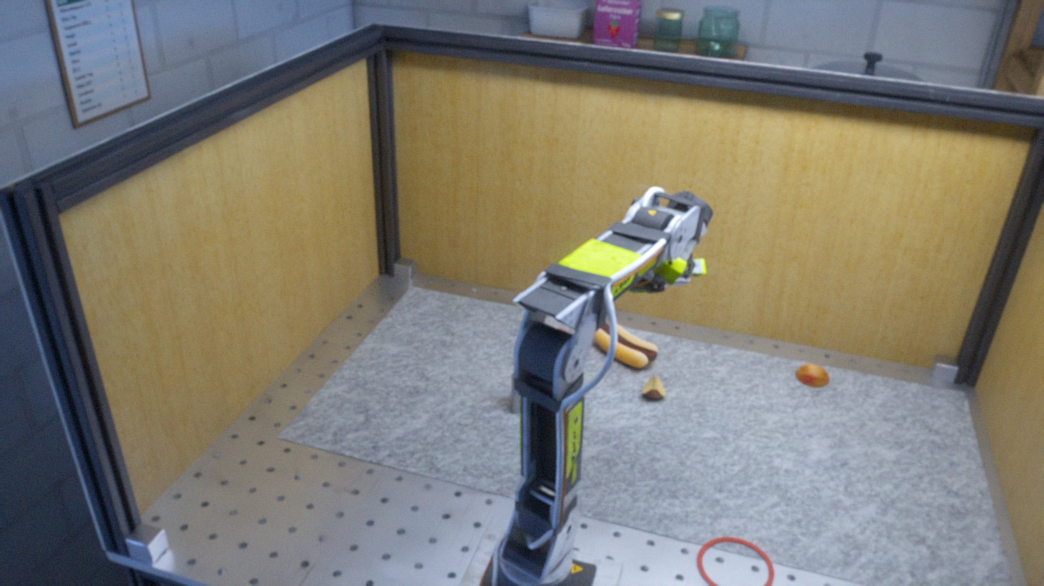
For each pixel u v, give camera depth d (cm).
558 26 209.2
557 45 155.1
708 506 128.9
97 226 104.8
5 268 145.9
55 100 149.3
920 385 158.8
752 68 144.5
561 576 103.6
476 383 155.1
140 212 111.9
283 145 142.9
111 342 111.0
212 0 184.3
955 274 153.6
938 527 126.1
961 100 135.8
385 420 144.8
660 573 117.2
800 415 149.6
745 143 154.4
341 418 144.8
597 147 163.8
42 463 162.4
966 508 129.8
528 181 172.0
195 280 126.2
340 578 114.6
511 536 105.7
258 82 127.6
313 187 155.3
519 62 156.3
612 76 156.2
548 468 103.9
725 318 172.9
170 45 174.6
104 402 106.1
